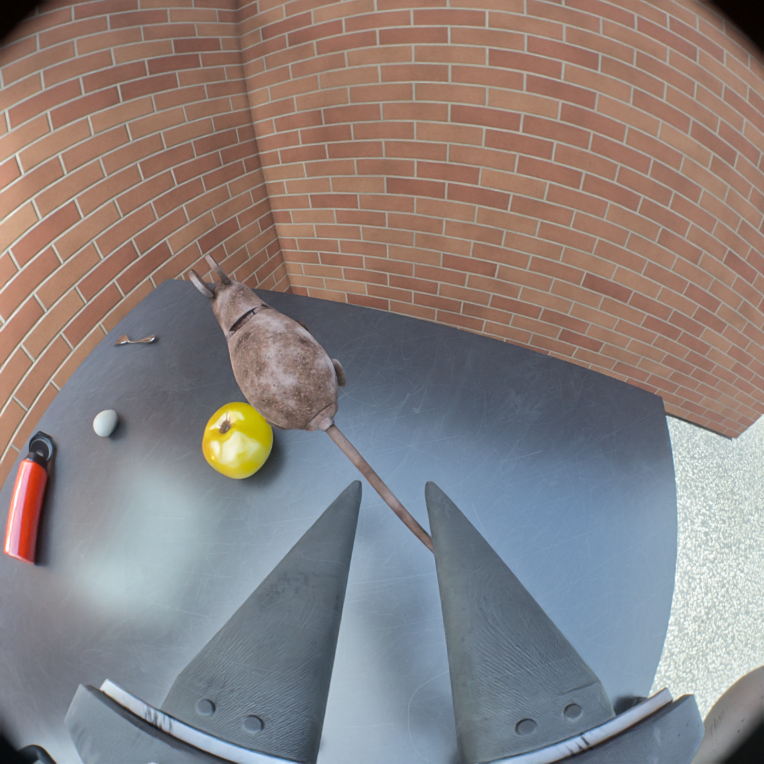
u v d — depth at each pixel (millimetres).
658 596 188
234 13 364
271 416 134
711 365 794
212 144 725
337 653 214
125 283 658
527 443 351
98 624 185
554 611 218
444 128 705
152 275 748
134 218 598
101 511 296
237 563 274
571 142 567
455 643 56
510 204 836
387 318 515
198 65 450
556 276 965
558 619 211
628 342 999
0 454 308
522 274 1027
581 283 932
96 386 463
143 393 440
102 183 438
